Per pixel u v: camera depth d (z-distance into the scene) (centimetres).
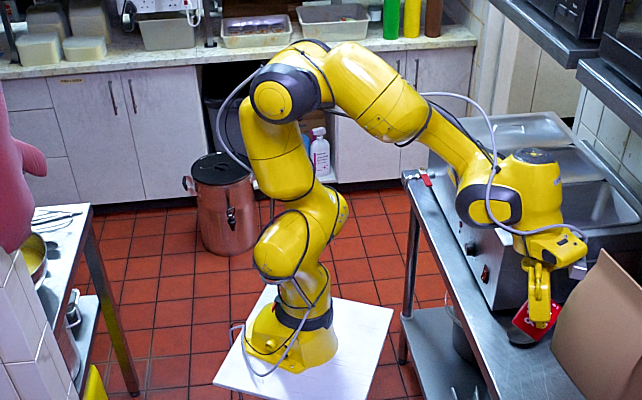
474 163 113.0
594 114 193.4
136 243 305.6
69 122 287.6
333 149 324.9
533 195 102.1
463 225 157.9
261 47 282.6
